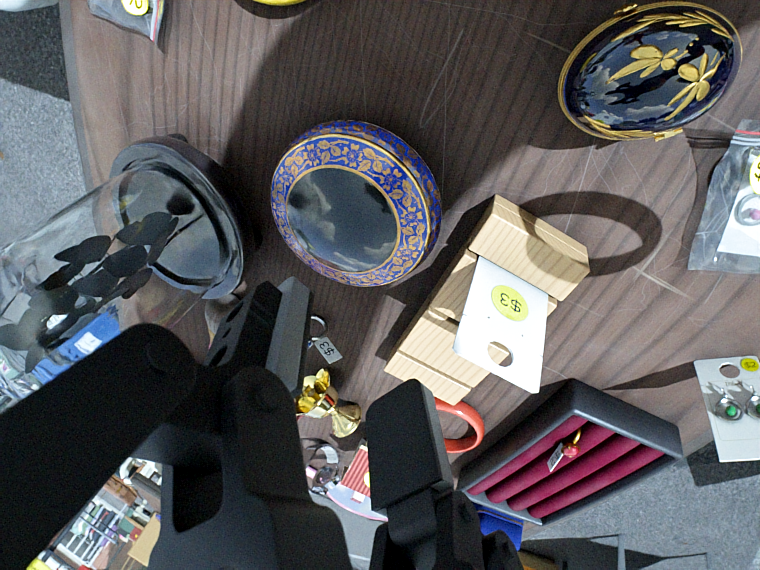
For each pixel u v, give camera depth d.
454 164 0.206
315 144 0.188
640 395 0.254
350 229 0.199
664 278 0.199
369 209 0.192
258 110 0.223
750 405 0.179
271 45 0.196
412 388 0.119
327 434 0.435
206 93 0.226
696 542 1.651
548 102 0.170
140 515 3.489
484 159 0.199
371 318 0.297
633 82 0.114
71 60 0.241
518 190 0.202
